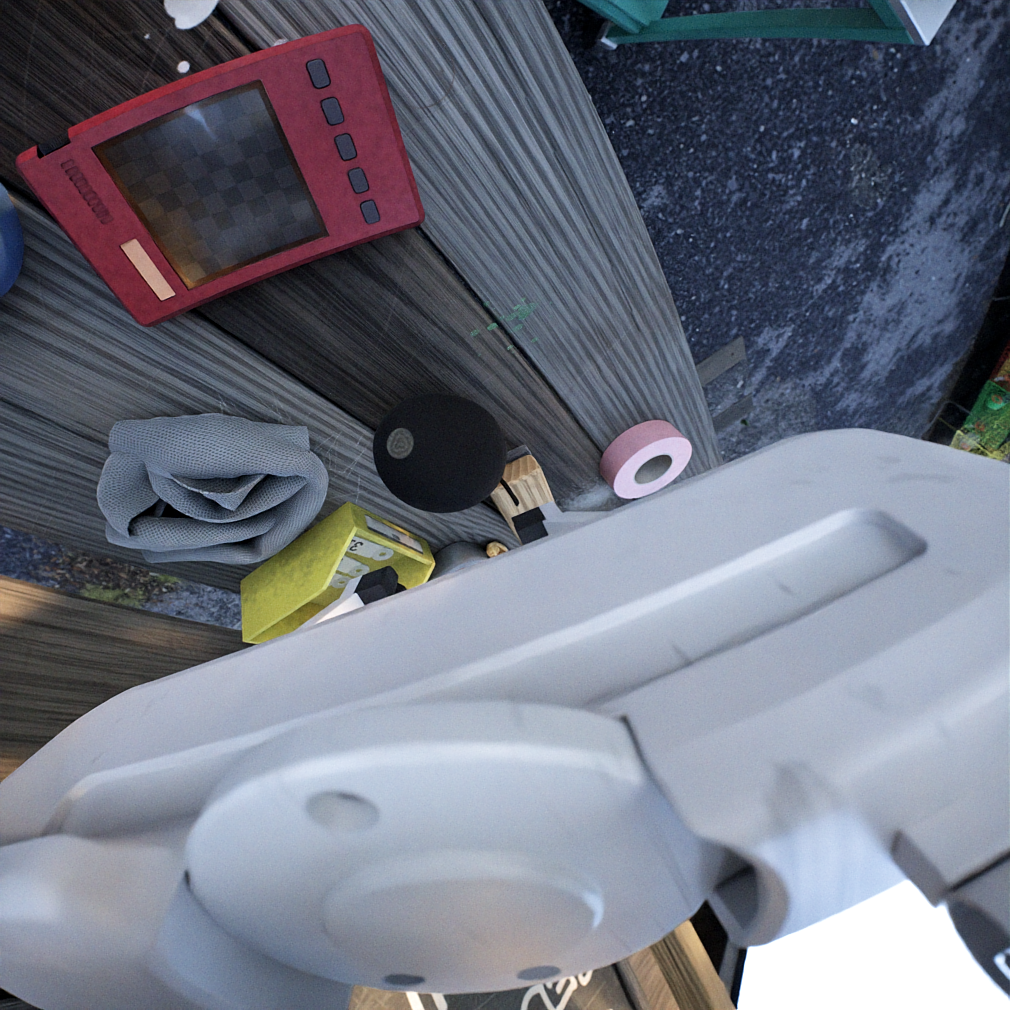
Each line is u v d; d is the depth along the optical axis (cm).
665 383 39.4
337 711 6.3
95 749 7.4
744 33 44.3
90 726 8.4
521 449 38.9
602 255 27.5
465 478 27.0
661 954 57.8
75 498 27.2
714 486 8.4
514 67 17.6
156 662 36.0
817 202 116.4
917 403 260.6
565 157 21.9
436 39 15.8
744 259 126.4
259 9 12.9
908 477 5.8
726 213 111.7
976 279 174.8
